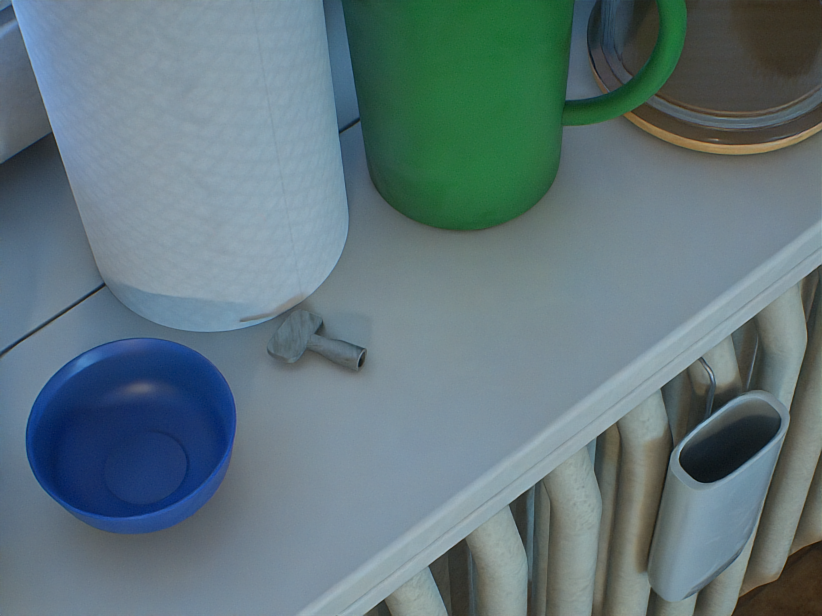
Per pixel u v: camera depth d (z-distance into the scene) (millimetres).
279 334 761
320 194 740
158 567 709
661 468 1053
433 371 760
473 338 770
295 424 746
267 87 656
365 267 790
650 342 769
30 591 703
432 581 967
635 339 769
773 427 1057
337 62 857
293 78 667
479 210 785
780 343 1077
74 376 719
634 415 1017
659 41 726
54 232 801
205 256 722
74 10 598
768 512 1370
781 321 1066
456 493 729
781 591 1681
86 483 720
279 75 657
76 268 790
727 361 1044
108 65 620
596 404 759
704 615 1435
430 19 672
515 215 800
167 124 648
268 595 703
